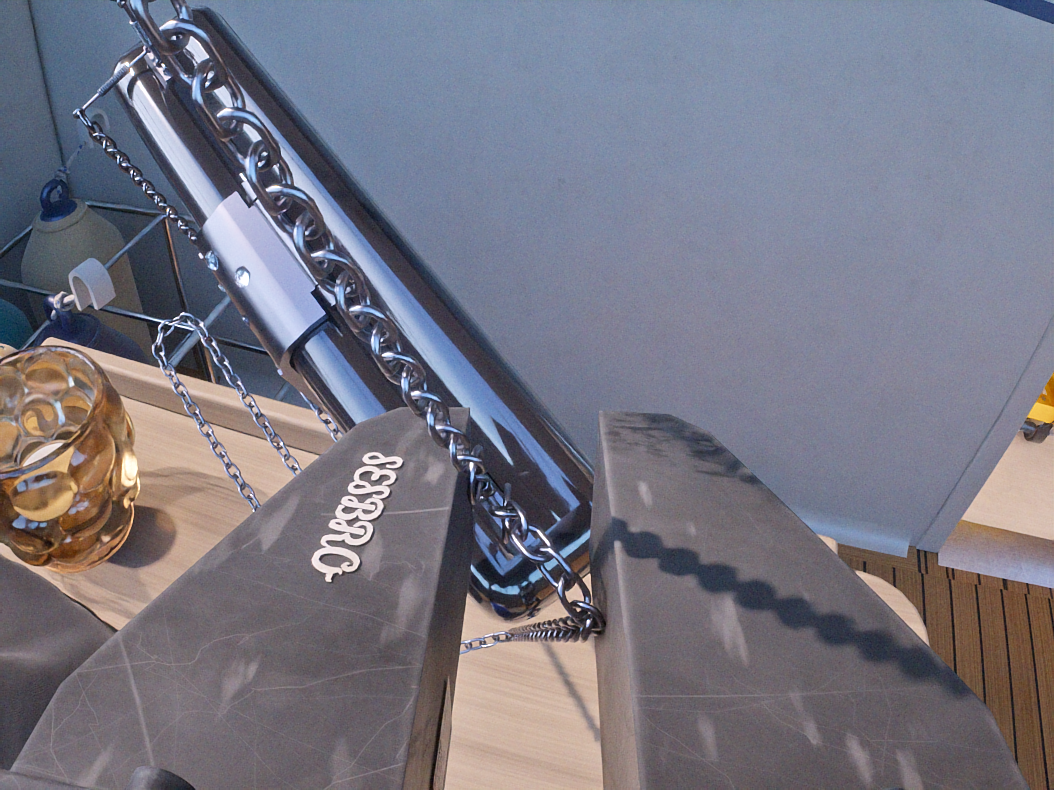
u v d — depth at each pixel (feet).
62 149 3.787
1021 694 3.314
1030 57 2.259
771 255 3.165
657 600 0.244
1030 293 2.874
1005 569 3.924
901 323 3.183
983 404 3.314
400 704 0.203
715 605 0.242
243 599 0.239
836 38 2.486
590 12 2.691
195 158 0.476
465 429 0.344
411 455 0.323
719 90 2.761
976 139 2.546
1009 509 4.284
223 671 0.210
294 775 0.178
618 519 0.285
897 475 3.753
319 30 3.001
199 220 0.476
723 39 2.622
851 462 3.784
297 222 0.186
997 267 2.856
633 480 0.309
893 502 3.882
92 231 3.367
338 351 0.443
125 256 3.595
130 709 0.192
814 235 3.044
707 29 2.614
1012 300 2.926
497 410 0.434
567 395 4.010
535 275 3.569
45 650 0.878
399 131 3.247
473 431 0.431
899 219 2.876
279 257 0.449
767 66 2.642
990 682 3.379
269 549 0.264
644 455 0.326
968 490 3.654
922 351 3.240
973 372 3.222
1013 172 2.572
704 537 0.275
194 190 0.473
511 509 0.302
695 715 0.200
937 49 2.378
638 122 2.943
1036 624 3.633
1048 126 2.397
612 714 0.251
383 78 3.091
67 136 3.715
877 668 0.213
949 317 3.086
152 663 0.210
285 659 0.216
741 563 0.262
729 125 2.844
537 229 3.402
